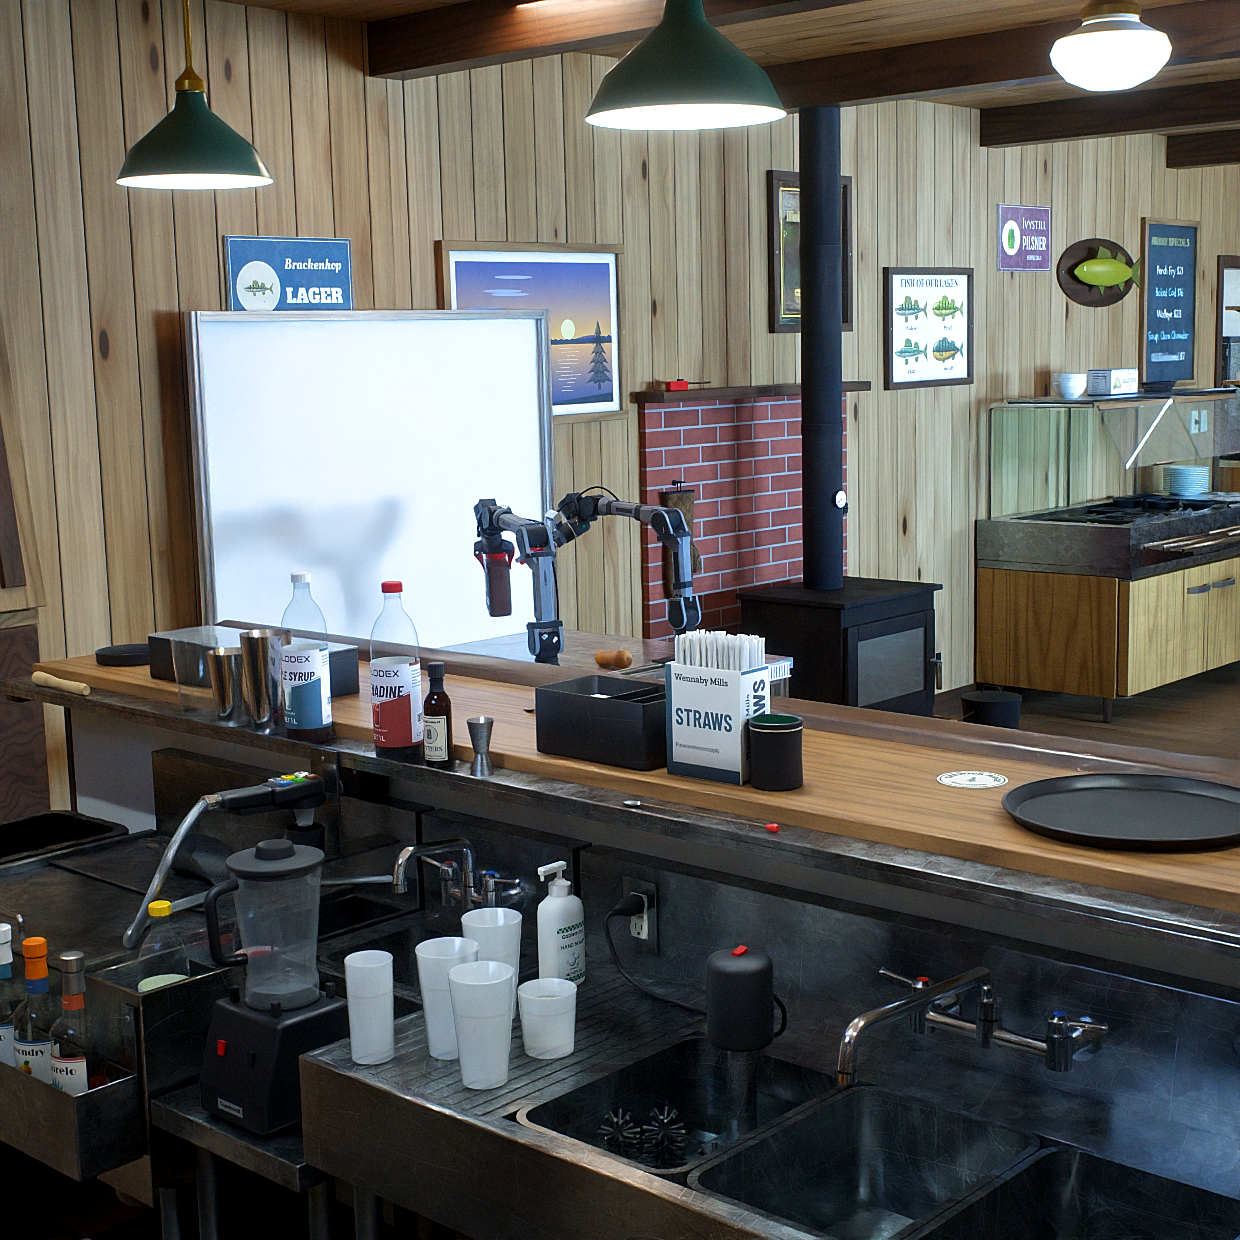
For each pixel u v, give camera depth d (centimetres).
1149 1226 212.5
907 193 781.2
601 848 290.1
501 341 601.8
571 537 549.7
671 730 277.2
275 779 303.3
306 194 551.4
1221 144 928.7
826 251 672.9
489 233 607.3
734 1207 205.5
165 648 367.4
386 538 574.1
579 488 648.9
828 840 248.9
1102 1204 216.3
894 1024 252.0
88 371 502.8
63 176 492.4
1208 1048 220.7
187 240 522.4
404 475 577.1
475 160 600.0
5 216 481.1
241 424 531.5
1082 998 231.5
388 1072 246.6
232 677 331.4
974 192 819.3
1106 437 927.4
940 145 796.5
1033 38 598.6
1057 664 822.4
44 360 492.8
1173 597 826.2
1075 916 215.8
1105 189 905.5
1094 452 919.6
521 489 614.1
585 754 288.4
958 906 248.5
